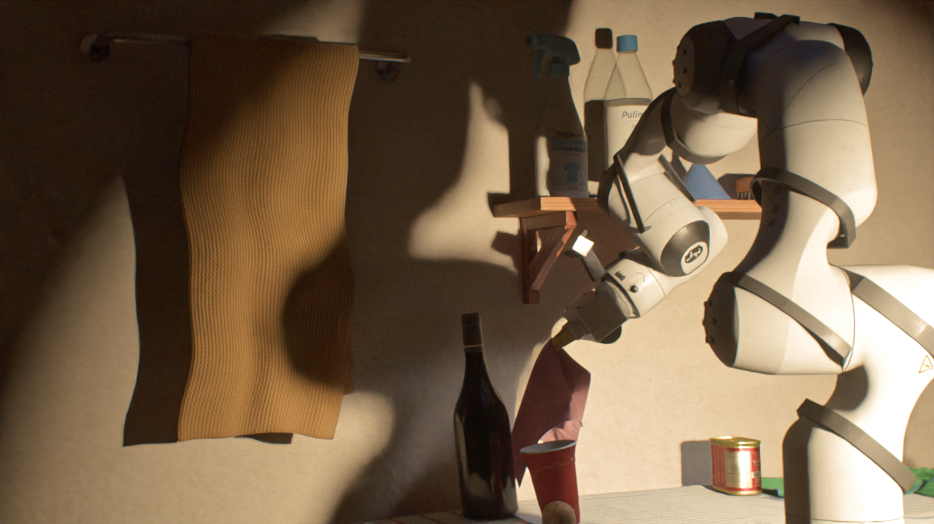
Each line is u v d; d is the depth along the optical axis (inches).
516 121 80.89
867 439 48.20
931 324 48.58
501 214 78.88
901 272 49.48
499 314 79.89
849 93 51.29
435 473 77.65
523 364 80.48
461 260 78.91
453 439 78.24
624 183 70.01
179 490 71.09
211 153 67.81
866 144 51.07
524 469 71.67
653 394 84.50
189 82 67.63
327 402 70.19
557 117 77.39
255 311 69.04
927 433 94.19
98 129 69.94
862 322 48.40
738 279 49.24
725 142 62.33
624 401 83.53
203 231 67.58
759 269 49.41
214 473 71.94
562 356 72.77
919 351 48.56
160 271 71.05
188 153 67.53
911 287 48.87
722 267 87.21
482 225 79.61
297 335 69.72
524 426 72.06
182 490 71.16
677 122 63.33
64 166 69.12
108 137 70.14
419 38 78.24
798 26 55.78
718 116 61.09
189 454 71.38
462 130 79.26
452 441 78.21
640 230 69.65
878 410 48.34
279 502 73.46
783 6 90.12
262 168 69.05
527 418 71.88
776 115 51.63
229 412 67.98
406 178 77.54
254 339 69.05
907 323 48.38
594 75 83.45
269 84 69.44
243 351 68.66
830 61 51.64
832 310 48.41
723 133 61.83
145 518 70.27
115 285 70.01
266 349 68.95
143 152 70.90
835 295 48.61
